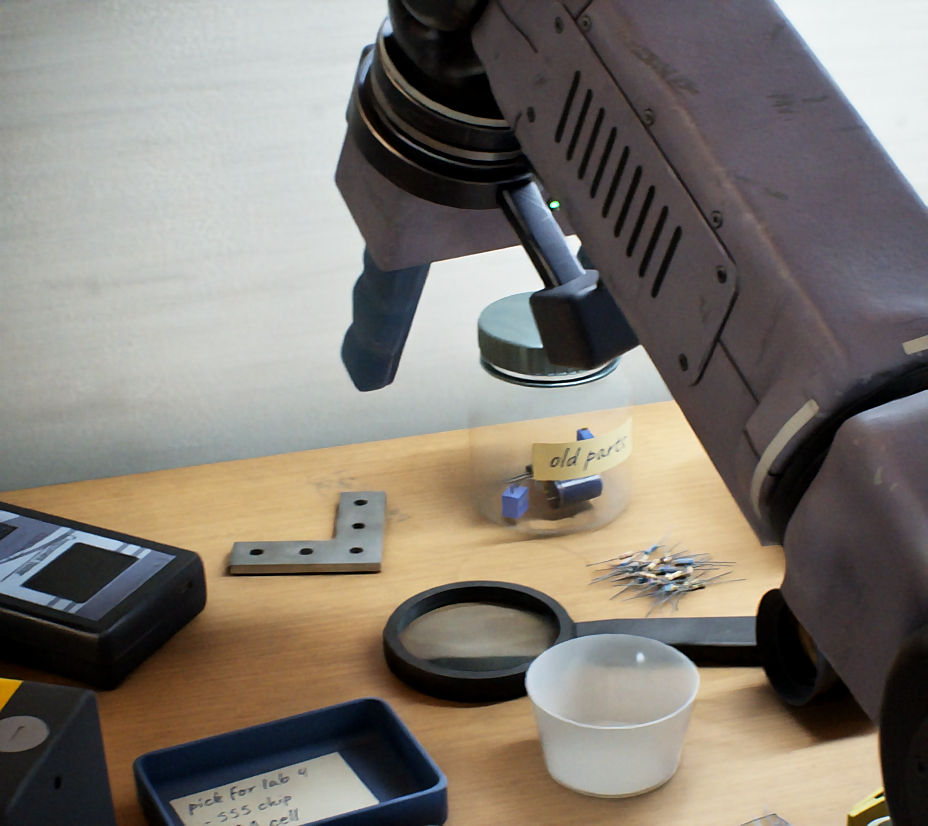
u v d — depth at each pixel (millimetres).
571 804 691
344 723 719
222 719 741
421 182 639
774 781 699
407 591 819
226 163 887
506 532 859
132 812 692
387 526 866
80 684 763
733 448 501
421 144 635
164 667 773
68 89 855
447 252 680
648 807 688
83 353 907
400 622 781
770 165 492
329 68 880
